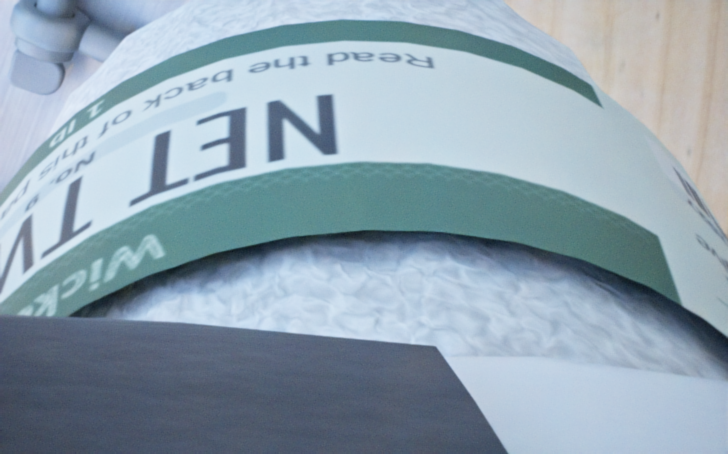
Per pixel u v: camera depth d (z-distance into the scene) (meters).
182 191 0.132
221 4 0.177
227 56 0.153
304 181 0.129
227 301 0.122
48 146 0.159
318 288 0.120
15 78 0.472
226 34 0.168
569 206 0.131
